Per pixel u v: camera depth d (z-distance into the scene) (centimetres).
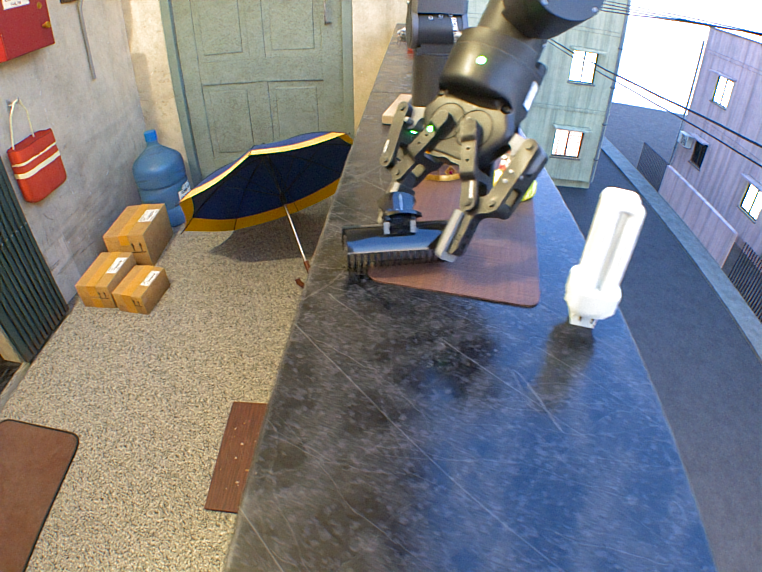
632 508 19.5
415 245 33.3
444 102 33.1
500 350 28.6
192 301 168.1
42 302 146.1
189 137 219.6
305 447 22.9
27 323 137.8
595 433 23.3
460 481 21.4
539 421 24.1
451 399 25.5
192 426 123.5
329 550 18.5
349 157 53.1
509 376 26.8
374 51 187.6
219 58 195.3
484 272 34.8
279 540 18.8
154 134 189.8
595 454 22.2
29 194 131.6
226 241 201.5
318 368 27.3
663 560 17.0
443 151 32.7
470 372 27.1
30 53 124.8
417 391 26.0
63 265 162.0
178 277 180.1
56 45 137.6
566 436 23.2
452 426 24.1
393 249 33.1
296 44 189.9
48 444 112.5
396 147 35.7
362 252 32.9
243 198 198.2
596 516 19.3
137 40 184.9
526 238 38.9
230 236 204.8
